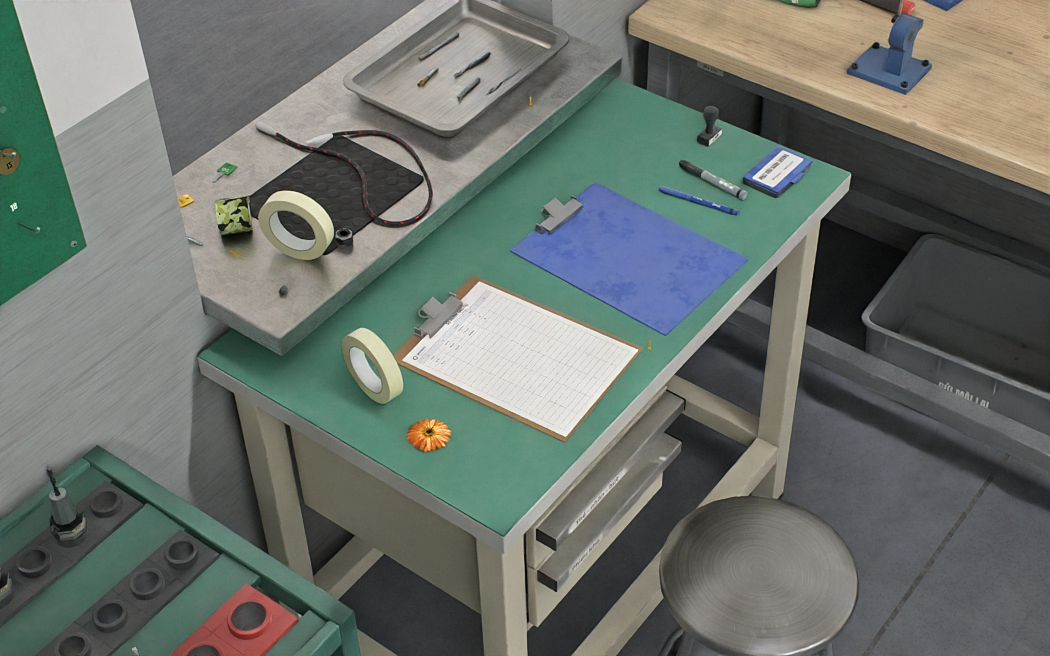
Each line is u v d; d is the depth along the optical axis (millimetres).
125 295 2250
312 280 2408
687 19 3064
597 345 2413
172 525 2193
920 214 3640
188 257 2327
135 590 2091
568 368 2378
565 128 2821
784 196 2668
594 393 2339
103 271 2194
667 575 2547
